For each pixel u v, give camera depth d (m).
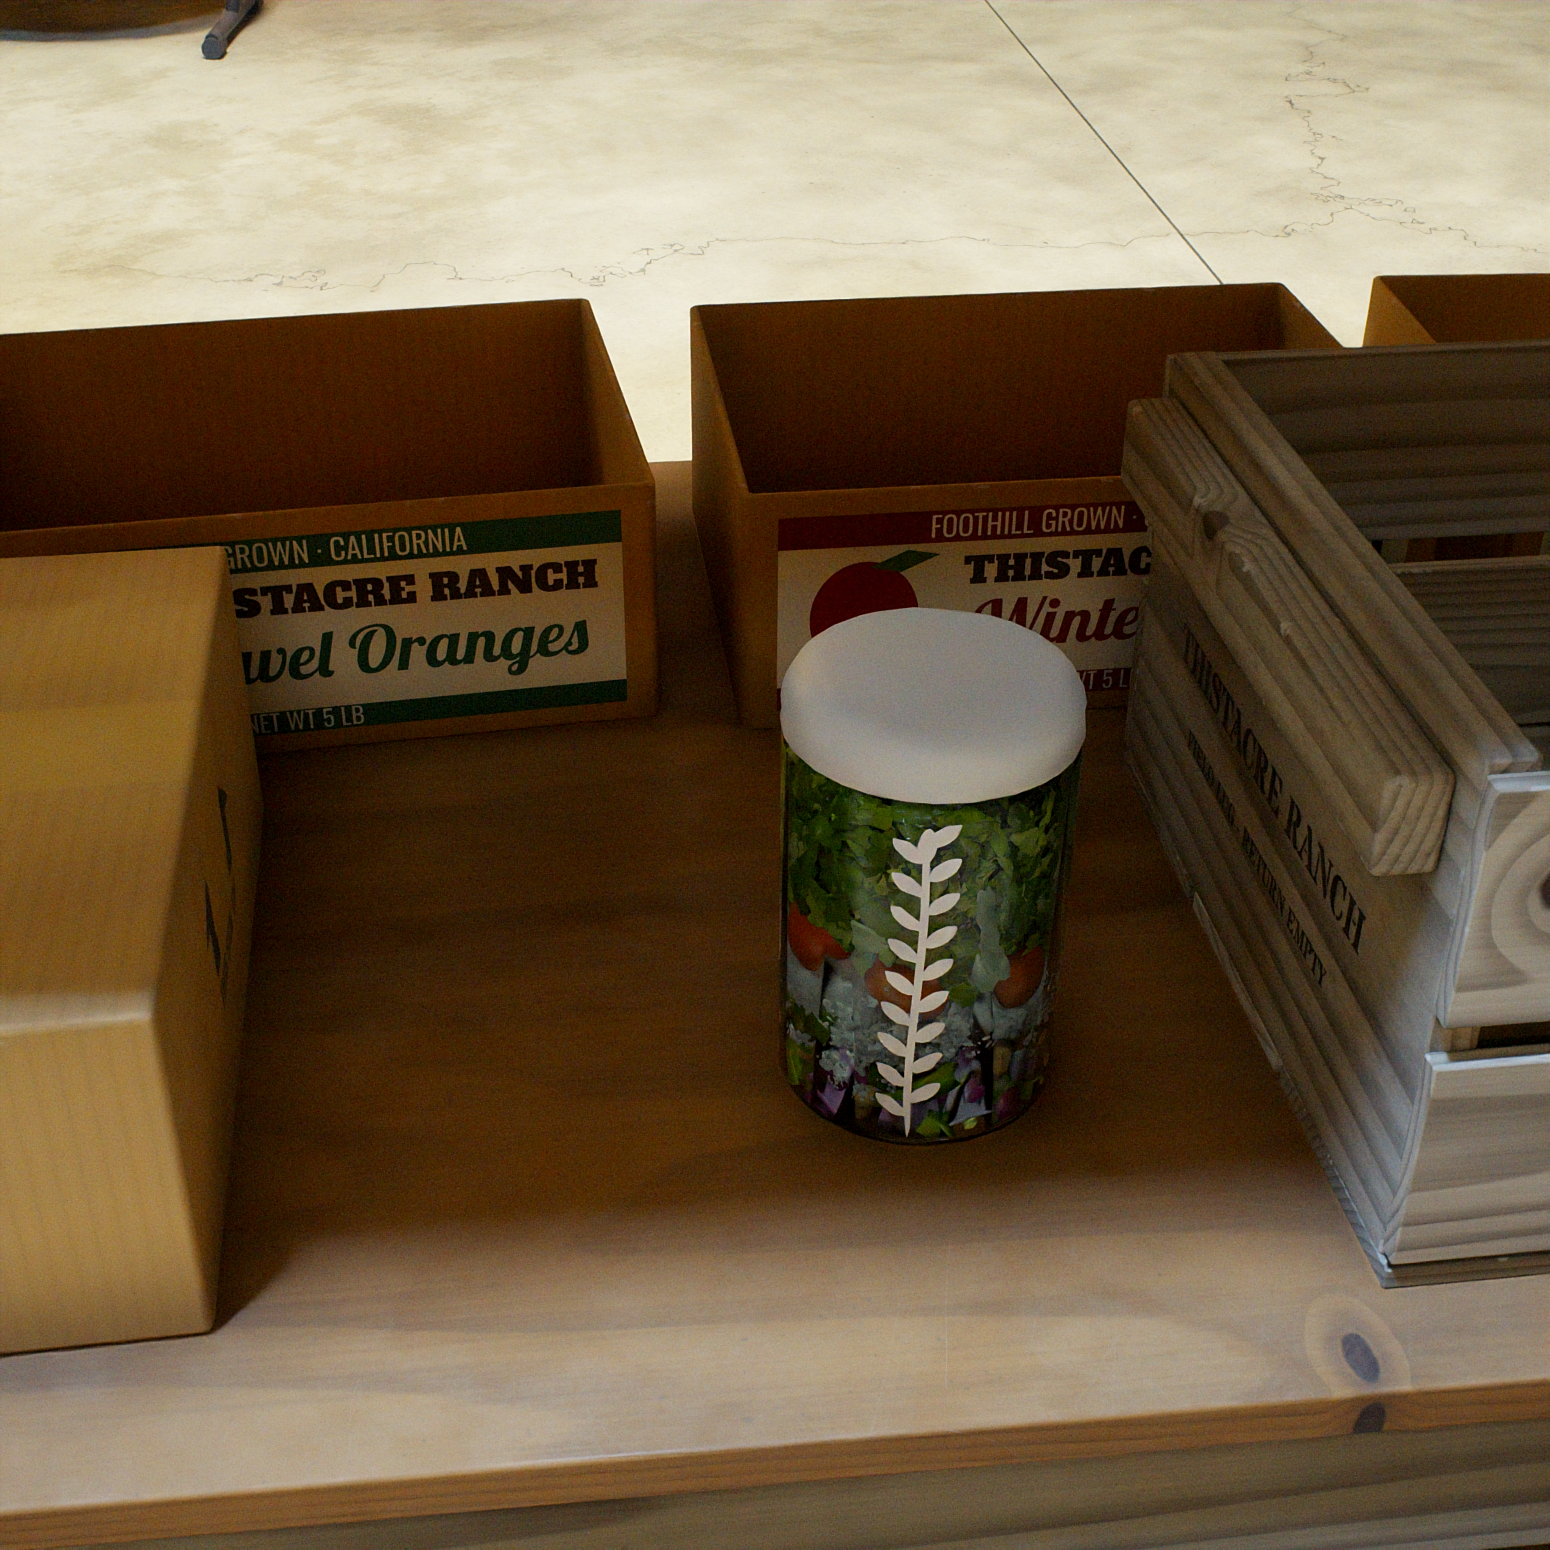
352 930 0.792
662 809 0.862
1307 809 0.681
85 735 0.679
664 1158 0.690
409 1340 0.624
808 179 2.317
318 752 0.896
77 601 0.754
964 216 2.215
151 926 0.594
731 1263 0.651
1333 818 0.659
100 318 1.949
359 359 1.036
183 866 0.630
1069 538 0.883
